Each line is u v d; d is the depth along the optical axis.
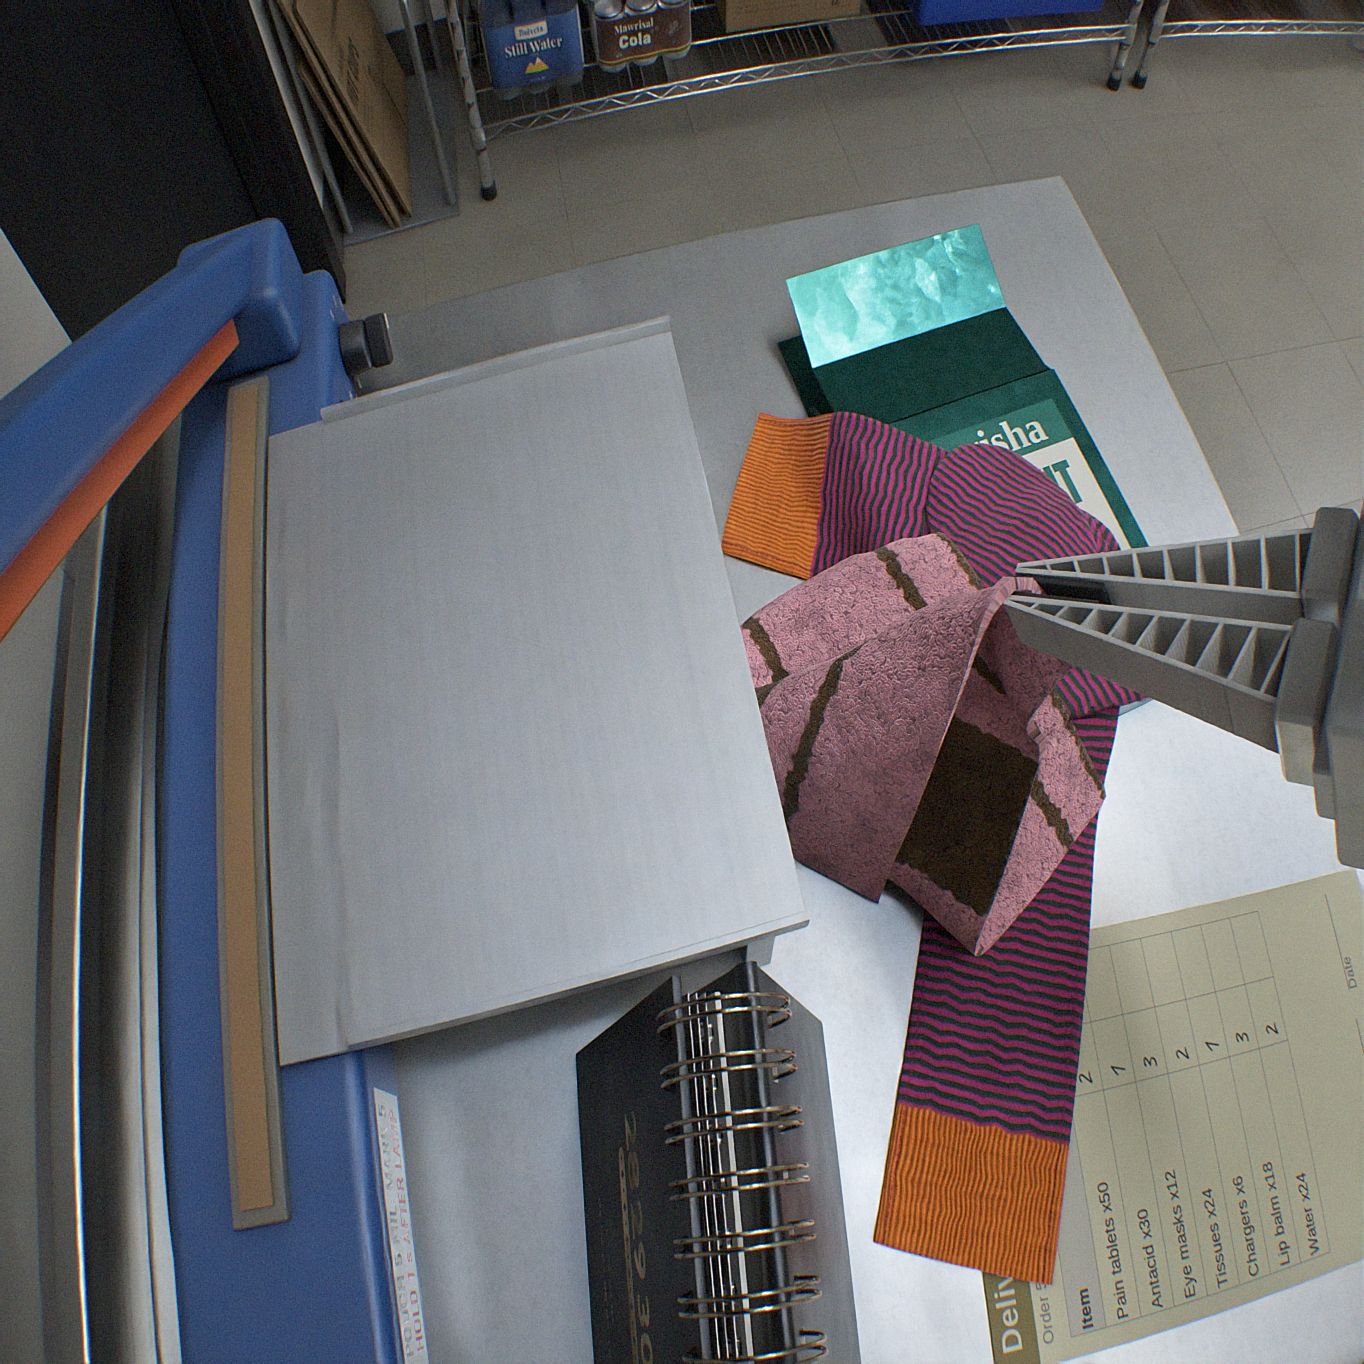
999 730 0.340
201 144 1.310
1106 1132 0.353
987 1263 0.334
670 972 0.384
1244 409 1.622
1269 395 1.636
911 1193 0.346
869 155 1.882
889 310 0.485
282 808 0.348
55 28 0.906
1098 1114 0.356
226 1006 0.320
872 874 0.377
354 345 0.463
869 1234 0.343
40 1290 0.293
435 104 1.980
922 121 1.927
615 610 0.377
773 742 0.364
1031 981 0.375
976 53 2.027
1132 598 0.272
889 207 0.549
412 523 0.395
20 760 0.355
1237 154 1.905
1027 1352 0.323
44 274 0.904
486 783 0.350
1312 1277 0.325
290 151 1.477
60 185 0.932
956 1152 0.351
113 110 1.047
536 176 1.878
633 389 0.419
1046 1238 0.337
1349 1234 0.330
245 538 0.395
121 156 1.071
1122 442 0.481
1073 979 0.374
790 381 0.498
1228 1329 0.321
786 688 0.359
